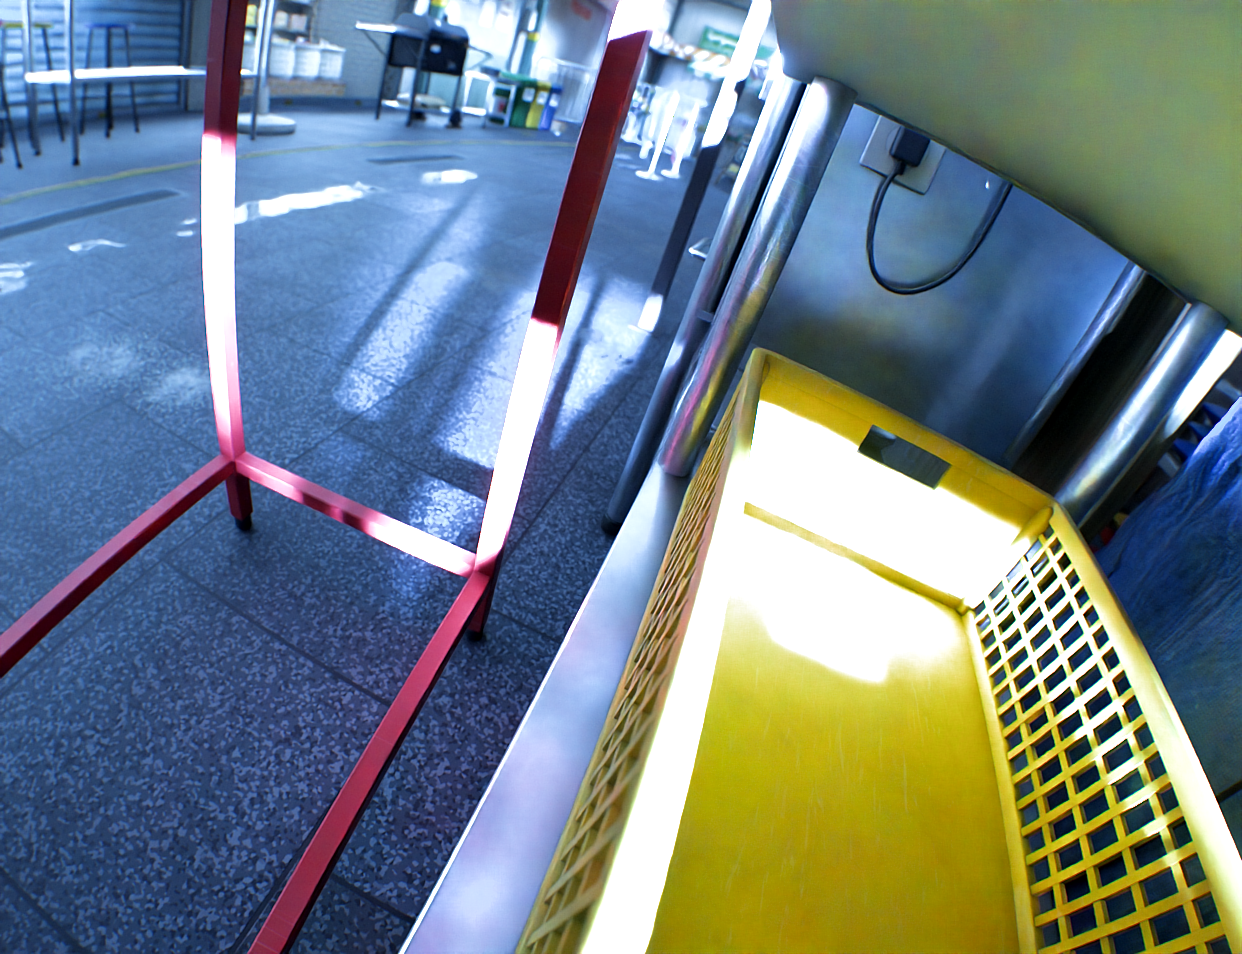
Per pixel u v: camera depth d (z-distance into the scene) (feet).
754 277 1.539
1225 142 0.348
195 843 1.418
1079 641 1.193
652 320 5.725
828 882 0.964
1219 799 0.924
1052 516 1.488
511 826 0.943
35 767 1.345
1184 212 0.614
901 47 0.687
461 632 1.917
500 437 3.597
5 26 5.205
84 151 6.873
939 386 2.141
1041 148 0.813
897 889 0.973
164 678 1.785
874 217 1.835
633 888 0.427
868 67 0.906
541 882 0.877
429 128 15.416
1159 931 0.910
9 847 1.134
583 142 1.222
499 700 2.207
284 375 3.458
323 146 9.847
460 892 0.826
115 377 2.938
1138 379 1.786
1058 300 1.779
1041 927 0.887
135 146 7.569
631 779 0.633
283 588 2.279
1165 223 0.734
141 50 9.296
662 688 0.734
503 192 9.629
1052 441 2.372
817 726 1.273
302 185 7.168
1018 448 2.172
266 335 3.774
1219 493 1.330
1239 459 1.269
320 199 6.764
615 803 0.679
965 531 1.662
